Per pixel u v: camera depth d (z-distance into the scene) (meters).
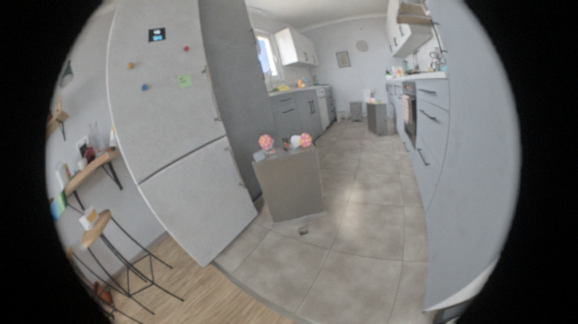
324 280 0.563
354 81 2.954
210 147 0.775
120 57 0.257
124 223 0.659
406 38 0.981
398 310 0.242
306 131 2.002
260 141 0.892
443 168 0.422
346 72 2.950
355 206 0.989
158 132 0.522
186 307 0.408
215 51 0.811
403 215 0.742
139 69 0.373
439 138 0.470
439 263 0.231
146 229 0.842
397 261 0.493
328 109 2.829
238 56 0.986
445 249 0.236
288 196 0.919
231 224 0.898
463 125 0.236
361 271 0.540
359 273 0.534
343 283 0.515
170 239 0.971
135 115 0.412
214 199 0.799
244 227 0.995
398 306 0.263
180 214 0.614
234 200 0.925
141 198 0.850
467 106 0.189
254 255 0.803
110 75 0.245
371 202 0.969
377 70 2.525
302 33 2.945
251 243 0.900
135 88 0.384
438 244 0.307
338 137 2.403
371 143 1.889
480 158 0.141
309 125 2.078
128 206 0.727
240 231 0.962
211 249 0.750
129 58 0.304
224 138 0.853
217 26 0.763
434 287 0.168
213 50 0.796
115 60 0.238
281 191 0.901
